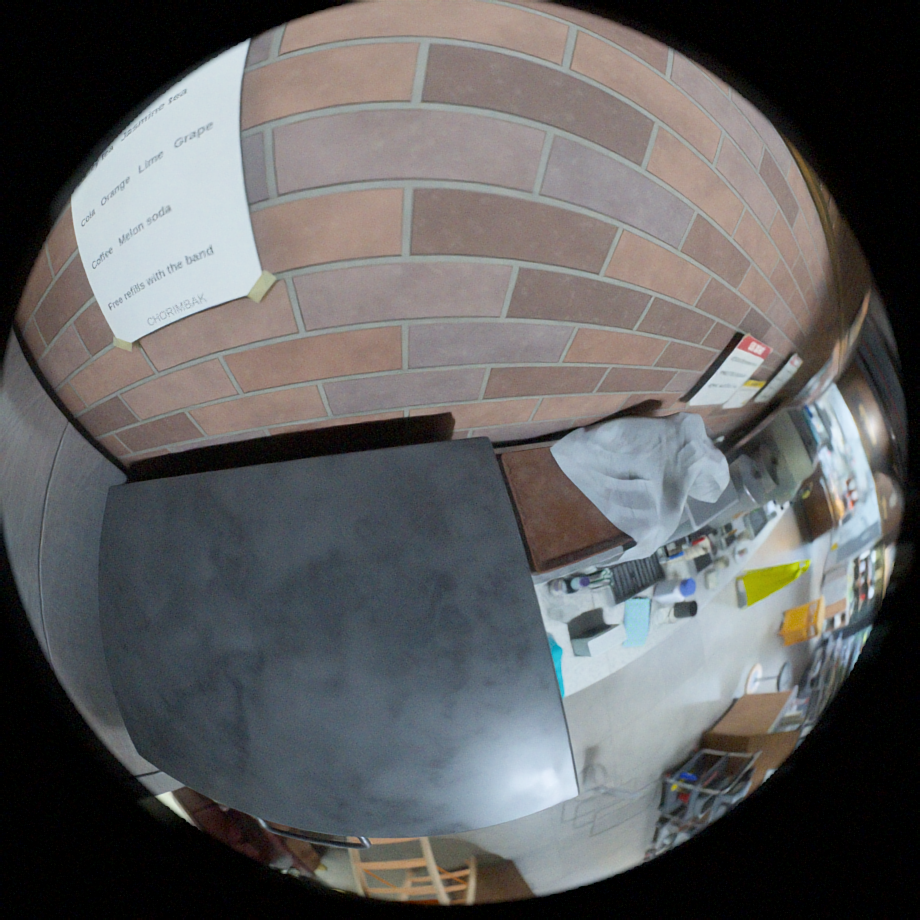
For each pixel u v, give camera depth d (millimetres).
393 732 166
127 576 170
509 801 118
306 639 204
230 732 119
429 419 450
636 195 168
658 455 479
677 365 446
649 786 633
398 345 312
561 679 718
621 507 489
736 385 529
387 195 165
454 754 157
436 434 492
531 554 414
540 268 253
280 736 138
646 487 499
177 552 214
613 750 1002
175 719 93
